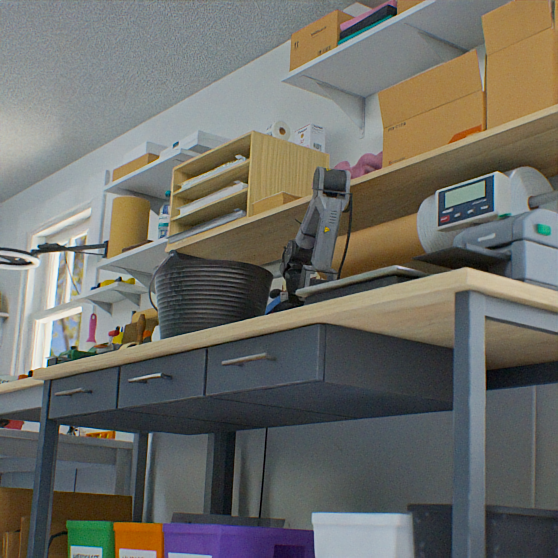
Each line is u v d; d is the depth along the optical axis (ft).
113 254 13.477
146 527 9.238
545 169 8.800
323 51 10.708
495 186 7.895
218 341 8.220
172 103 14.832
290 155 11.188
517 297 6.350
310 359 7.302
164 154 13.300
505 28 8.246
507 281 6.299
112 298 14.984
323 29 10.779
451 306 6.666
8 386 11.753
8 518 12.068
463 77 8.568
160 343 8.797
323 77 10.942
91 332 15.193
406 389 7.681
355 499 10.343
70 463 15.008
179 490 12.950
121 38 12.958
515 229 6.642
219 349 8.255
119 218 13.569
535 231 6.647
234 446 11.883
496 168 8.829
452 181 9.191
